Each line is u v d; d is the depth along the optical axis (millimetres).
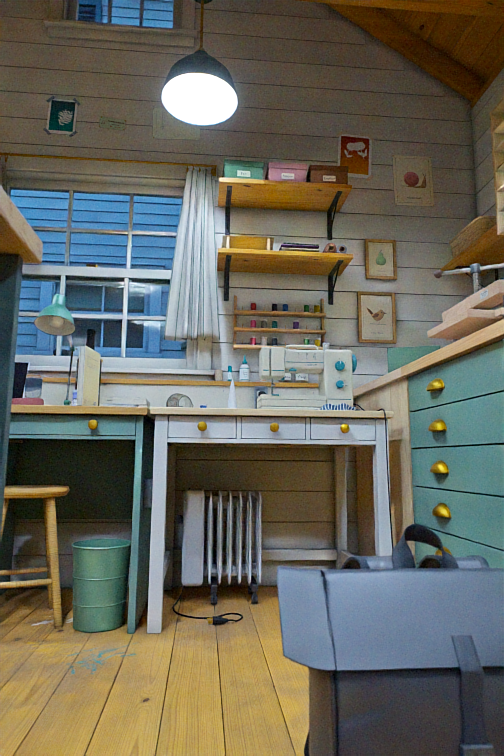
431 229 2677
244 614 1904
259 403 2071
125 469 2313
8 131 2564
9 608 1957
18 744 1030
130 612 1692
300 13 2808
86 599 1700
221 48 2735
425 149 2746
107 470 2306
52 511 1805
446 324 1704
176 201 4600
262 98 2711
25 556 2269
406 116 2767
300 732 1083
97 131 2604
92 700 1218
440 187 2719
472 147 2772
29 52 2639
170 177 2587
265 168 2651
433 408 1651
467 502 1427
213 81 2154
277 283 2561
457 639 596
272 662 1456
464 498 1443
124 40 2680
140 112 2640
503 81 2502
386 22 2787
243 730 1088
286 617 595
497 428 1289
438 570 658
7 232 660
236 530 2188
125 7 4853
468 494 1422
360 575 640
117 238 4504
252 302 2483
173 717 1141
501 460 1269
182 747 1023
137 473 1762
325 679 581
